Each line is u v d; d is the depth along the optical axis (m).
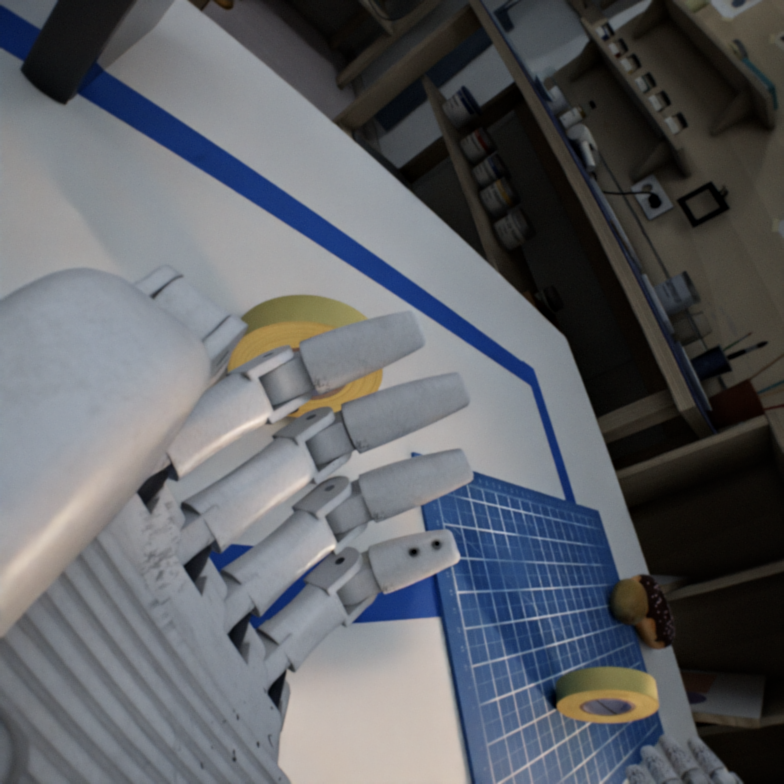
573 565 0.557
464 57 2.304
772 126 1.373
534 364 0.773
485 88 2.226
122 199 0.269
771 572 0.901
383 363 0.125
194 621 0.090
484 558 0.410
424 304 0.535
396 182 0.630
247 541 0.245
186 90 0.358
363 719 0.252
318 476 0.130
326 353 0.122
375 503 0.135
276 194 0.397
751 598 1.170
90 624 0.063
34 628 0.054
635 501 1.341
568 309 1.713
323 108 2.429
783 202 1.329
